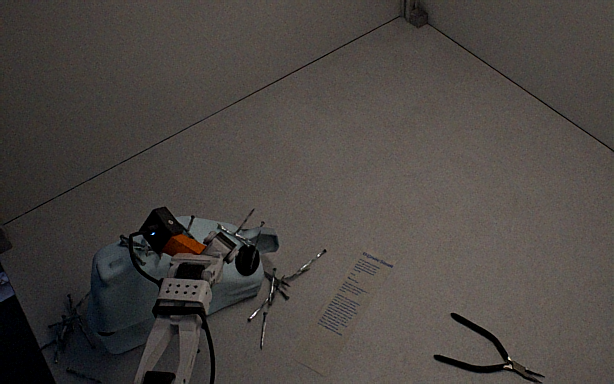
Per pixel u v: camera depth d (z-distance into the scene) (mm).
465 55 1328
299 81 1322
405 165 1156
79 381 949
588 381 885
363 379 914
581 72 1108
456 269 1013
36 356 1902
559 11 1082
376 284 1008
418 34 1384
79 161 1162
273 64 1295
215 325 988
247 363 944
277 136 1229
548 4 1095
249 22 1193
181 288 729
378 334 955
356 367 926
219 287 946
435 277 1007
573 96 1152
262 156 1200
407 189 1122
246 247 962
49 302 1040
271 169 1178
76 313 1008
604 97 1093
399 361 926
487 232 1051
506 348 924
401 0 1393
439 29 1382
